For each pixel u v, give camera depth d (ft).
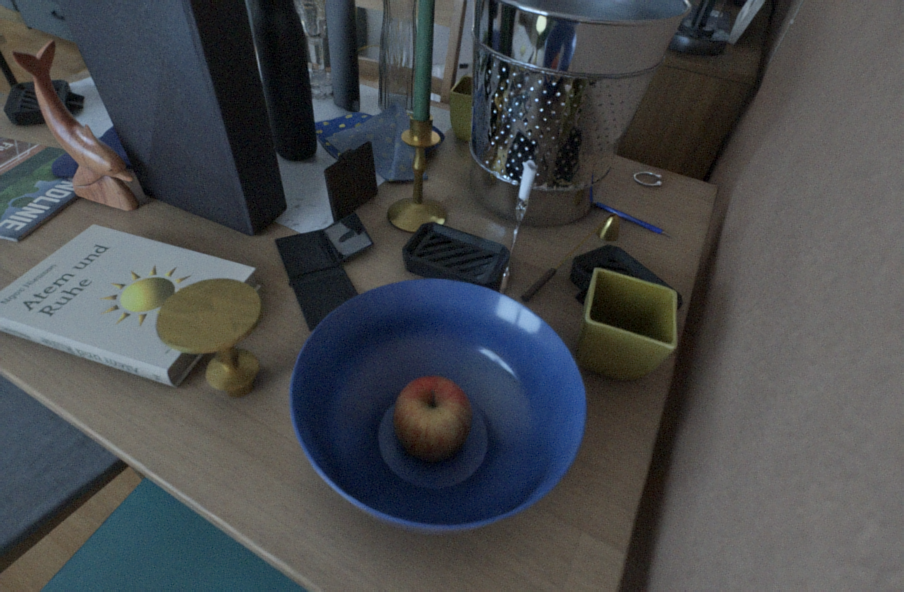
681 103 3.900
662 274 2.161
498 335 1.581
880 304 0.827
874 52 1.429
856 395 0.781
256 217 2.096
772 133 2.391
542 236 2.297
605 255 2.134
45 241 2.034
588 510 1.395
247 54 1.732
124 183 2.173
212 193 2.063
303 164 2.592
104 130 2.697
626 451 1.536
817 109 1.770
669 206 2.557
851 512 0.674
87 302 1.684
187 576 2.079
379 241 2.186
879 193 1.009
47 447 2.433
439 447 1.340
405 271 2.058
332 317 1.413
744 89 3.640
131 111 1.940
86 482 2.331
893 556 0.572
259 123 1.905
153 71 1.735
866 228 0.997
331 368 1.455
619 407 1.650
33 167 2.377
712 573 0.994
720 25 4.371
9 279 1.869
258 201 2.065
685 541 1.207
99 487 2.527
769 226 1.713
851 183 1.173
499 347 1.594
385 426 1.513
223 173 1.941
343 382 1.501
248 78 1.773
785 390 1.034
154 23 1.586
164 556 2.127
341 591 1.210
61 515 2.398
